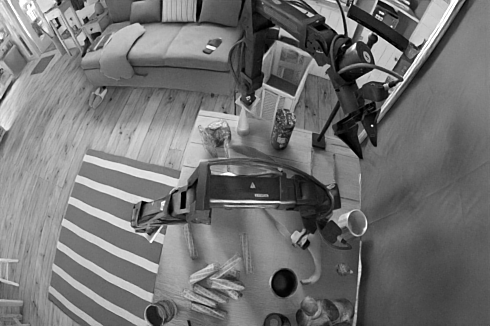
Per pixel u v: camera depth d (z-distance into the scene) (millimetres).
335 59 382
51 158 1598
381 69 279
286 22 410
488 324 125
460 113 271
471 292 188
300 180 426
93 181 1532
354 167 784
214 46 1524
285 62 1997
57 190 1480
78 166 1580
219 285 552
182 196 442
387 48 1407
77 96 1905
